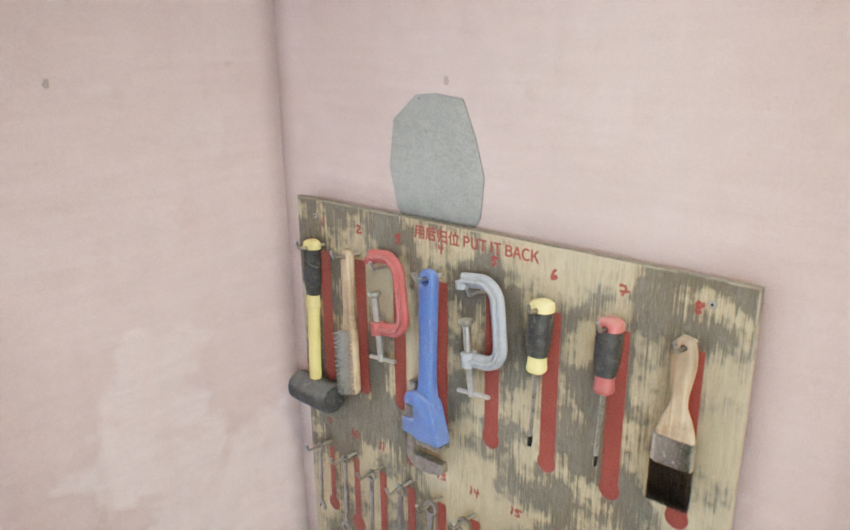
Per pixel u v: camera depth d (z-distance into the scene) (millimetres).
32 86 1009
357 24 1148
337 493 1423
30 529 1128
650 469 882
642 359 903
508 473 1101
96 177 1100
